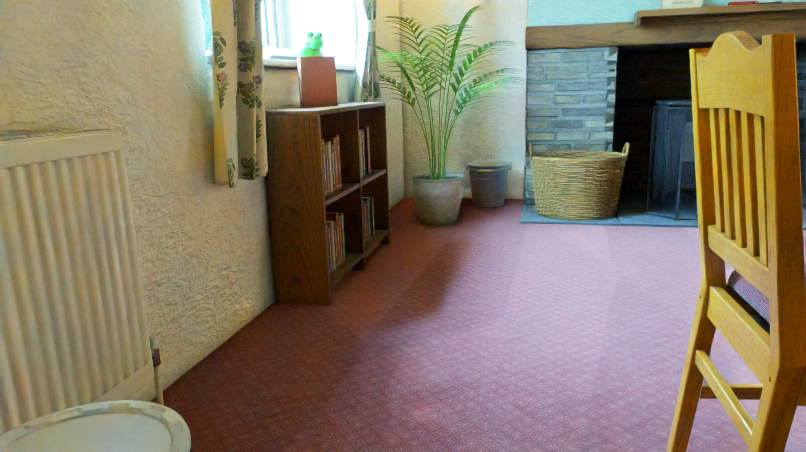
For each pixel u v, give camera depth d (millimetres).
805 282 772
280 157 2140
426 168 4257
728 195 966
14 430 892
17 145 1037
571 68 3659
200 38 1762
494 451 1321
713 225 1078
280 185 2166
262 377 1691
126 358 1326
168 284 1647
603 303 2175
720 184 1011
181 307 1707
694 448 1312
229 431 1427
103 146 1237
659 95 4090
